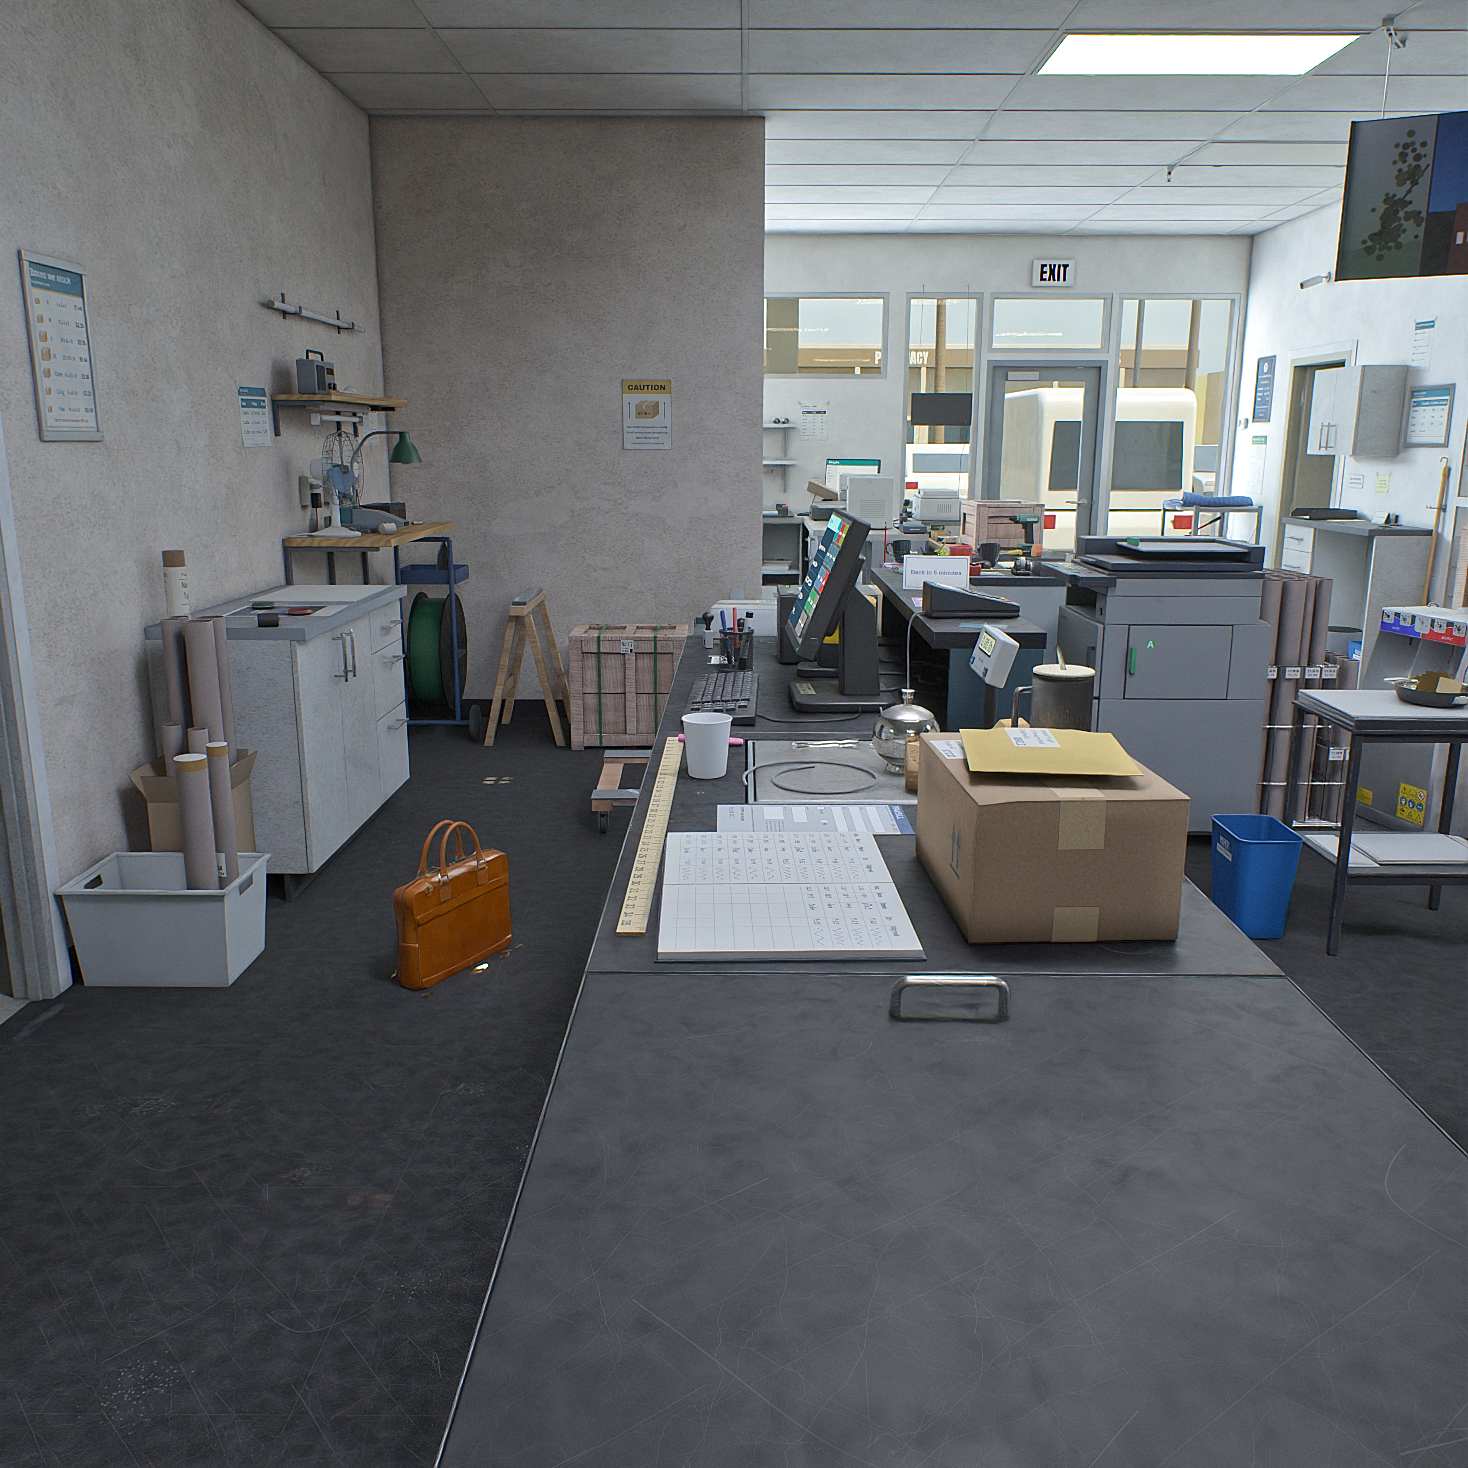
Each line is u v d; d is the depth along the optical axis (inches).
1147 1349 29.05
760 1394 27.63
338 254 226.61
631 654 238.19
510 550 262.96
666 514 261.14
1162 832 51.61
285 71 200.20
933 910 56.26
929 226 367.02
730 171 246.04
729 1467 25.66
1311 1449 26.18
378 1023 128.35
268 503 193.84
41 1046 123.23
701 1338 29.35
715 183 246.54
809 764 81.67
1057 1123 38.68
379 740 189.58
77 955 135.75
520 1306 30.42
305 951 146.37
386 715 193.23
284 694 155.64
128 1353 81.87
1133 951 51.80
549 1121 38.69
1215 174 294.73
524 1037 125.45
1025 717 90.49
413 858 179.09
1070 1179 35.74
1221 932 53.84
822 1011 46.24
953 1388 27.83
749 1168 36.23
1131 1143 37.59
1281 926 150.45
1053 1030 44.81
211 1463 73.09
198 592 169.14
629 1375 28.18
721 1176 35.83
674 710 97.93
